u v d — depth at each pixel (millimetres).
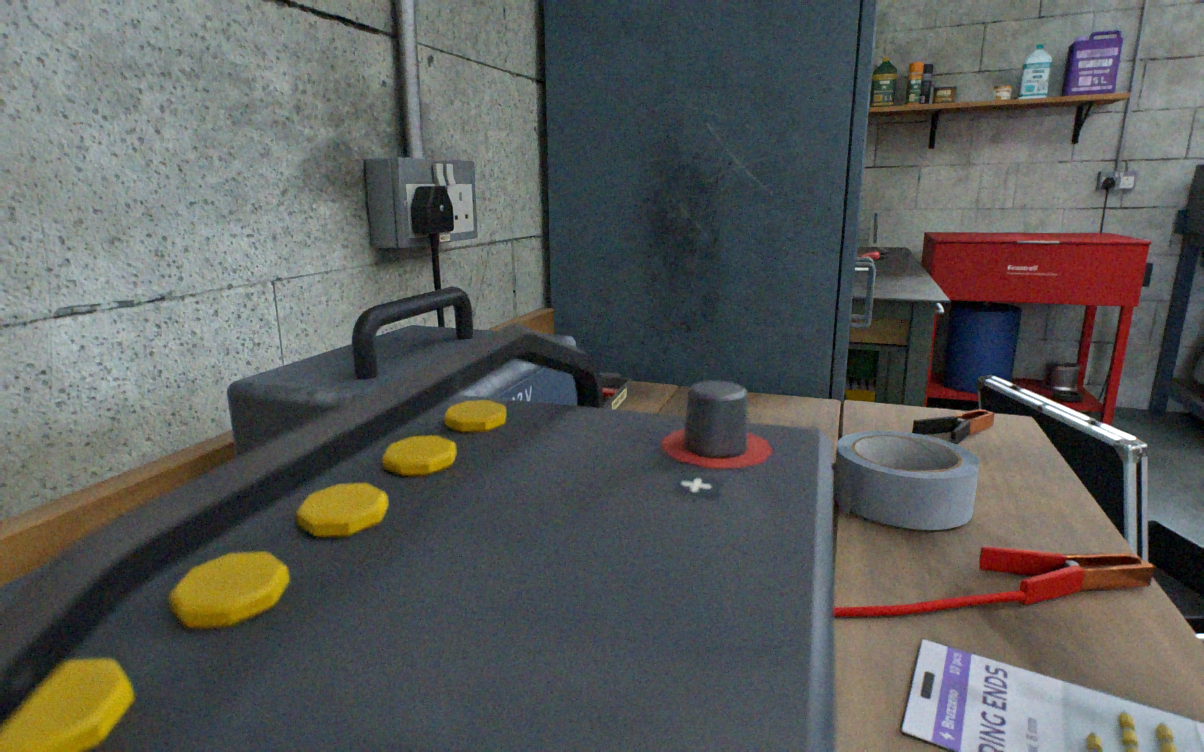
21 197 399
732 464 198
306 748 103
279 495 104
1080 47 3141
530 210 1029
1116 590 466
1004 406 1871
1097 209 3409
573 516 171
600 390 257
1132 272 2891
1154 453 2959
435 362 151
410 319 767
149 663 122
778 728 104
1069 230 3473
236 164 535
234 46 525
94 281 441
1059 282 2998
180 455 467
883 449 631
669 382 1037
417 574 148
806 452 206
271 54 558
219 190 523
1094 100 3129
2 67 385
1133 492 1467
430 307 475
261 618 134
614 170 993
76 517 394
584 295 1057
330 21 617
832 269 912
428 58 759
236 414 421
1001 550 485
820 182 892
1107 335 3515
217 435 504
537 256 1063
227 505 94
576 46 972
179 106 487
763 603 134
